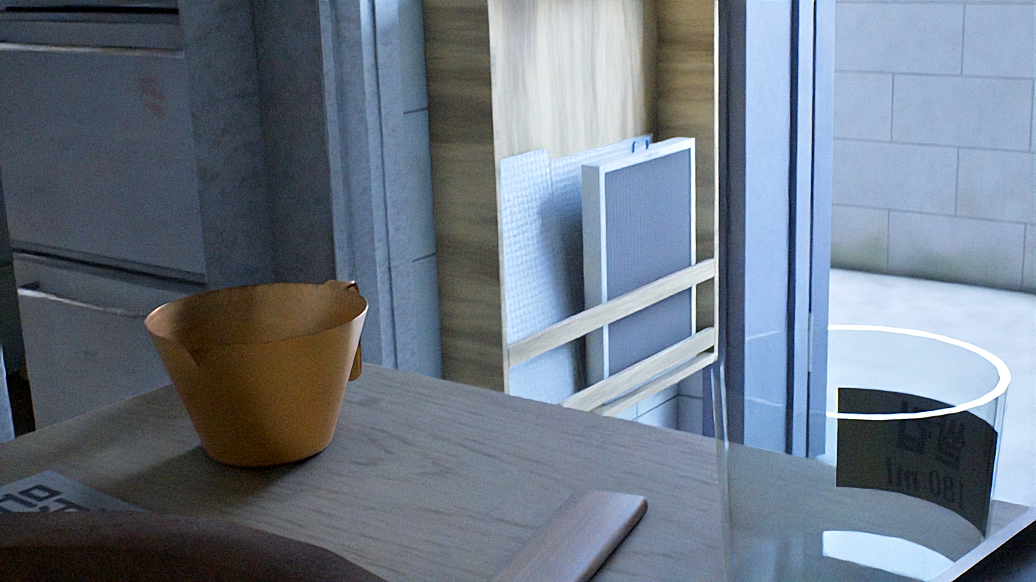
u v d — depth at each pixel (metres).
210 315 0.461
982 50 3.697
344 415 0.472
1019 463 2.640
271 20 0.521
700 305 2.347
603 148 2.182
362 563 0.363
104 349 2.314
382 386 0.500
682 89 2.270
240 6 0.520
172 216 2.123
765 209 2.381
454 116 1.822
